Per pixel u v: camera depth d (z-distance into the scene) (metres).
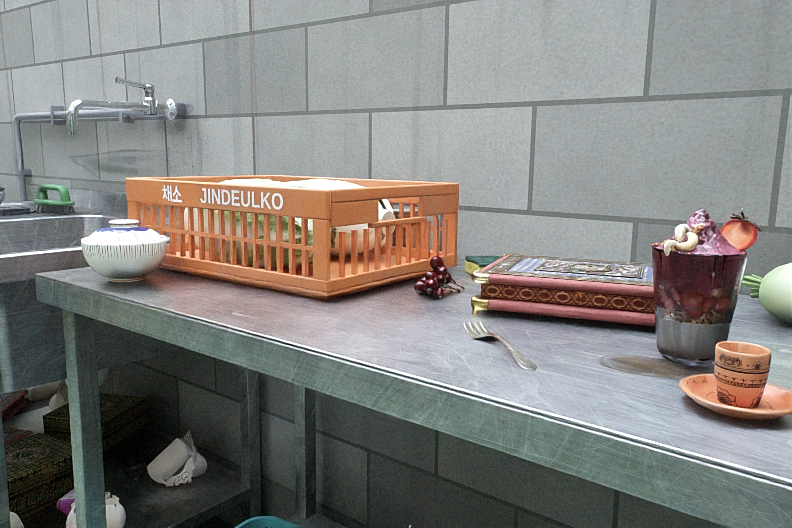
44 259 1.282
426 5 1.328
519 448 0.560
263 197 0.970
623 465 0.504
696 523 1.121
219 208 1.033
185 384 2.049
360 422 1.591
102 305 0.982
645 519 1.175
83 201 2.249
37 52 2.372
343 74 1.488
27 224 1.880
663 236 1.095
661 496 0.489
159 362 2.128
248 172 1.737
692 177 1.056
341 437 1.639
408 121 1.391
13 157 2.605
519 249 1.264
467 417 0.590
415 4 1.344
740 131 1.006
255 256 1.000
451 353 0.696
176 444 1.816
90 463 1.177
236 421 1.906
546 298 0.836
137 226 1.064
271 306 0.897
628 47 1.093
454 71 1.306
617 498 1.203
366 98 1.455
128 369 2.257
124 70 2.042
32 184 2.474
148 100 1.775
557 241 1.213
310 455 1.619
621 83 1.107
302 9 1.542
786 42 0.957
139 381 2.221
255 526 1.416
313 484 1.640
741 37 0.991
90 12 2.119
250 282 1.012
